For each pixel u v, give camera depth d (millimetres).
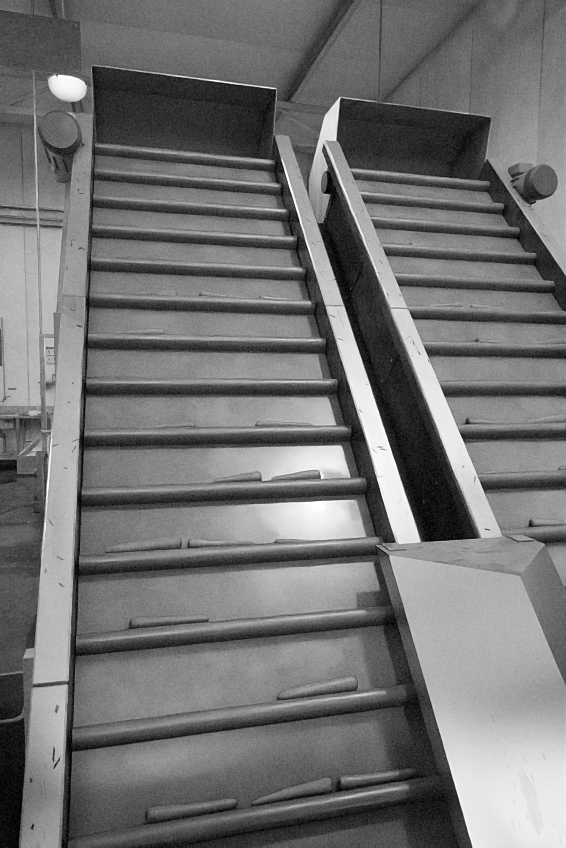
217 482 1623
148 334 1899
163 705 1294
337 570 1568
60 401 1603
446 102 6922
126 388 1771
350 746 1315
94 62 7640
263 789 1234
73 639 1305
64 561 1341
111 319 1964
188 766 1233
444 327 2270
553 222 5222
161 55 7441
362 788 1244
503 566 1362
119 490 1543
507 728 1170
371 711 1368
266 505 1647
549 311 2395
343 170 2644
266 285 2221
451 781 1169
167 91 2729
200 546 1509
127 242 2219
